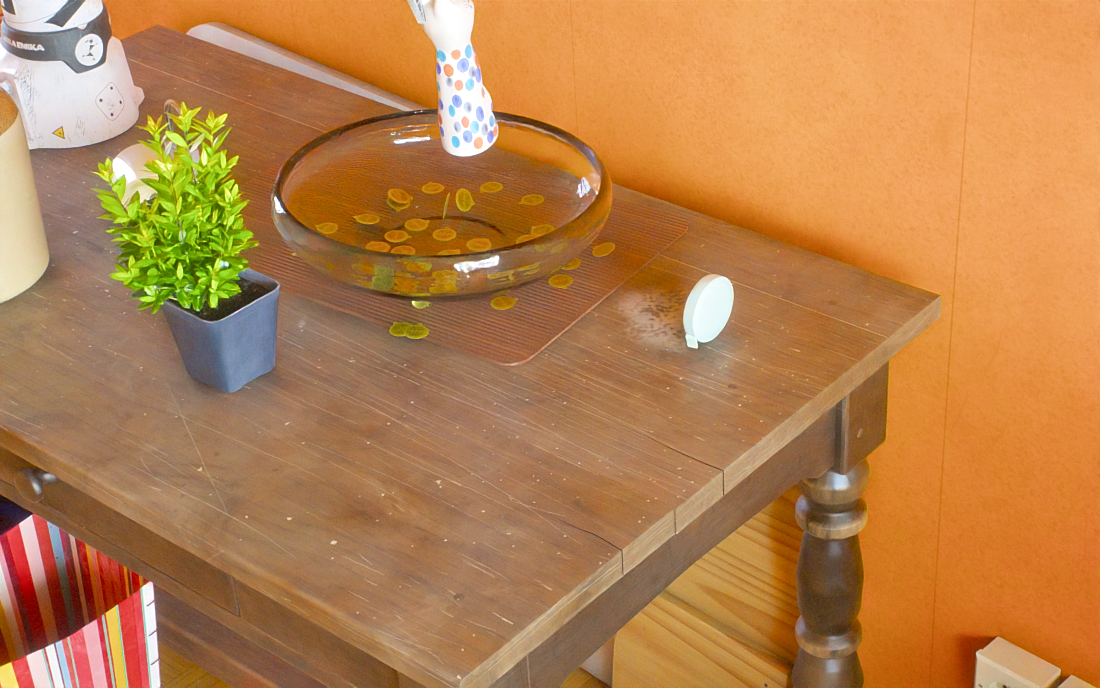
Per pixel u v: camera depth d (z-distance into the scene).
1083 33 1.754
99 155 2.300
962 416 2.060
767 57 2.040
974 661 2.211
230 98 2.412
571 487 1.707
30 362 1.929
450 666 1.523
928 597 2.220
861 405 1.958
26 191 2.006
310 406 1.836
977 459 2.071
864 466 2.028
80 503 1.910
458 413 1.812
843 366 1.841
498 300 1.969
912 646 2.276
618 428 1.778
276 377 1.881
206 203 1.782
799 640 2.155
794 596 2.254
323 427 1.806
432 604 1.586
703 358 1.866
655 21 2.138
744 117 2.102
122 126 2.344
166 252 1.759
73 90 2.296
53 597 2.555
